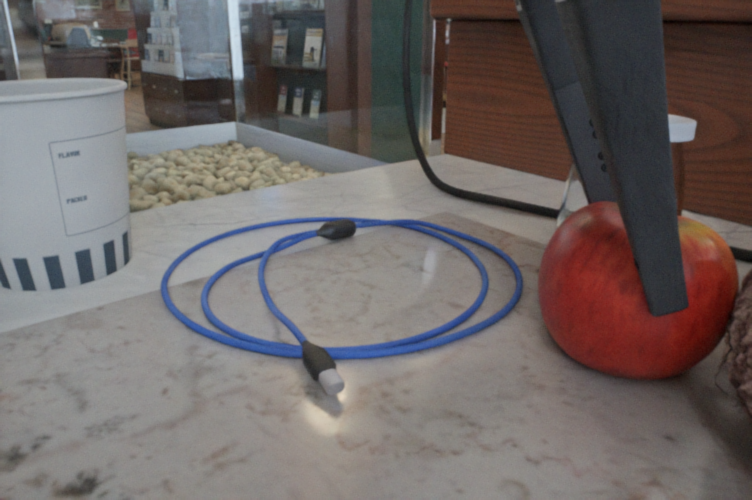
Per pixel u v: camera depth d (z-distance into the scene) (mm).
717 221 410
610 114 148
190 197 656
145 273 314
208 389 212
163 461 176
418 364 230
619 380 220
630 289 193
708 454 180
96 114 277
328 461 178
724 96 392
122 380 217
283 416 198
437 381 219
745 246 362
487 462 178
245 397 208
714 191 412
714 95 396
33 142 259
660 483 169
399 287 298
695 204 425
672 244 172
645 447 184
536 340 248
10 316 265
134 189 642
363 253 342
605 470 174
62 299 283
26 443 182
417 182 505
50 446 181
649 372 204
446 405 205
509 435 190
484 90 556
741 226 400
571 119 234
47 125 260
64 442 183
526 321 264
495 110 551
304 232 366
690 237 195
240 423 194
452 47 574
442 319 266
